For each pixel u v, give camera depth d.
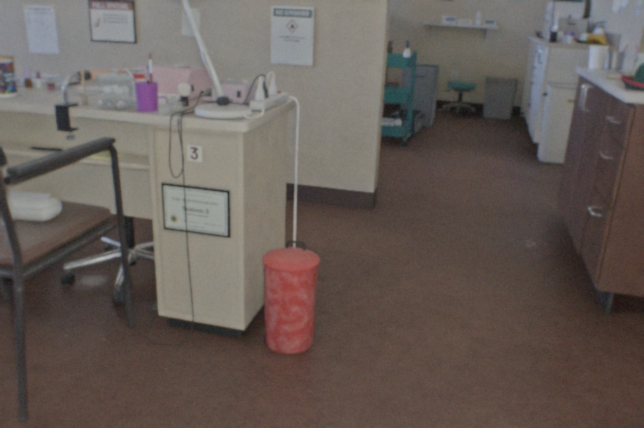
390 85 7.018
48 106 1.861
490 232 3.110
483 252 2.846
